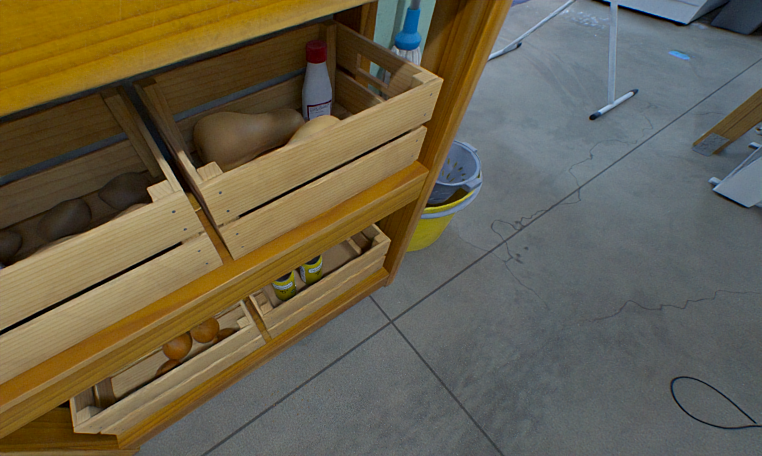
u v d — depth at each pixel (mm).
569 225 1121
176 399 748
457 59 428
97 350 405
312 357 889
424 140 552
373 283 906
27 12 164
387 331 924
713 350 860
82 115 461
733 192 1134
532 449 747
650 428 762
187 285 455
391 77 514
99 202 542
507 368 853
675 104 1510
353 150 439
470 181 871
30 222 521
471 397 815
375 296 990
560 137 1401
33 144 451
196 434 790
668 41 1872
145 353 471
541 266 1029
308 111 616
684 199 1170
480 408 800
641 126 1424
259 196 394
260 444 773
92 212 529
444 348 890
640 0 2052
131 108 429
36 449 496
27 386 382
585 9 2178
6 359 351
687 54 1776
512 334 905
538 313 938
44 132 449
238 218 414
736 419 767
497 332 910
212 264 444
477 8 376
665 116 1460
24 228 514
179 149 374
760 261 1011
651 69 1699
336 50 599
